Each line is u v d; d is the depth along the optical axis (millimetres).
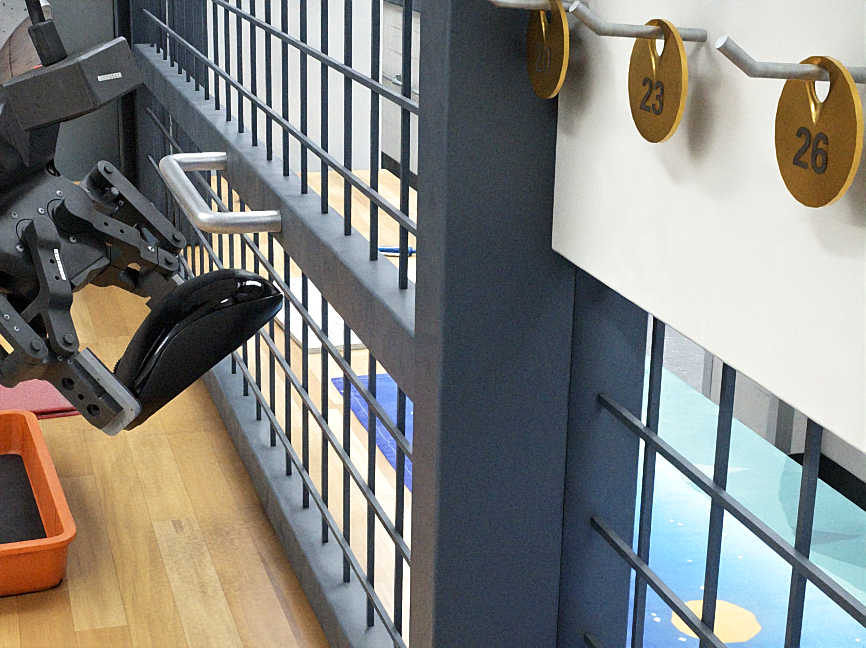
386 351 621
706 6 390
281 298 685
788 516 947
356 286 664
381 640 731
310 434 1069
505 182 496
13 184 671
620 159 449
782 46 355
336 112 2032
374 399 697
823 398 348
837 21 332
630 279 448
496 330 511
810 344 352
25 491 947
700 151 399
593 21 380
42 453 934
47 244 659
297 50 1991
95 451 1030
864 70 317
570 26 479
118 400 649
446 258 498
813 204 321
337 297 701
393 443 1054
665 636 795
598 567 568
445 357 509
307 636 789
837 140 311
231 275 681
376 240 685
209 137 1050
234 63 1971
